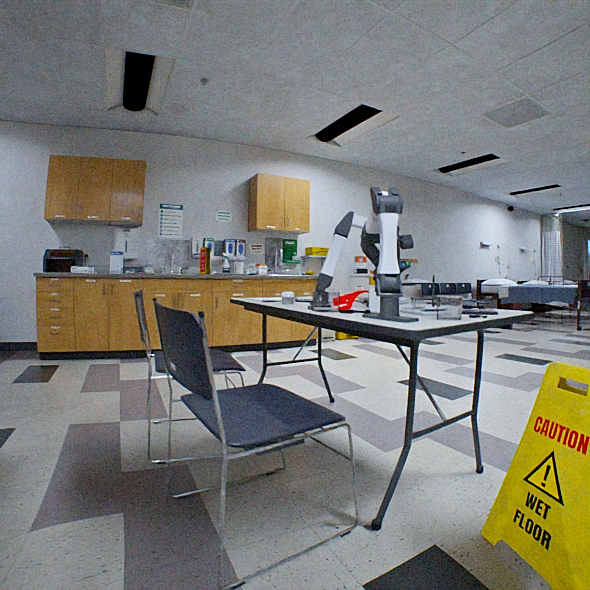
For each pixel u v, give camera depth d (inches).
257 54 100.37
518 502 34.31
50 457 53.26
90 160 135.78
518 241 308.58
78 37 83.35
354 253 214.45
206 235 173.35
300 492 50.44
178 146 166.25
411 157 195.98
